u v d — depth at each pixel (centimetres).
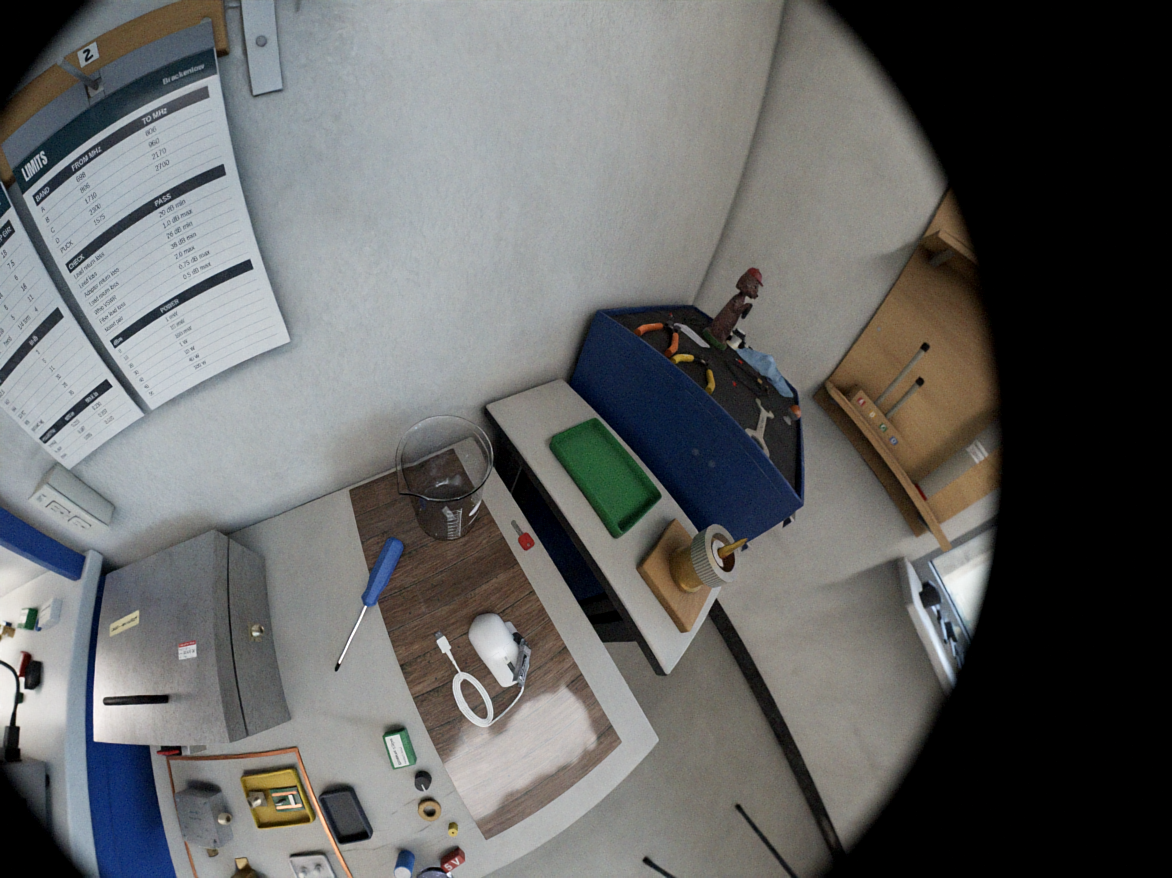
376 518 38.0
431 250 22.6
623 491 32.1
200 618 16.1
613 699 20.9
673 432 31.1
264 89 6.2
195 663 13.0
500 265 27.2
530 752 18.0
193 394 18.6
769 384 32.1
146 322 10.9
